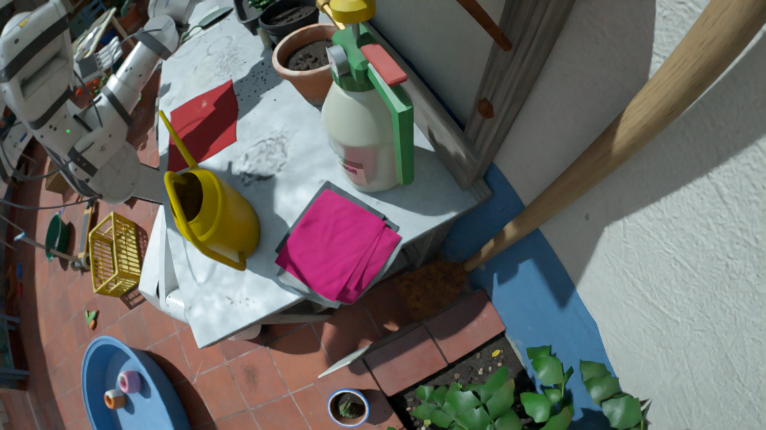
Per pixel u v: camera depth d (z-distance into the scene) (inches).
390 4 18.10
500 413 18.11
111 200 17.46
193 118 21.32
